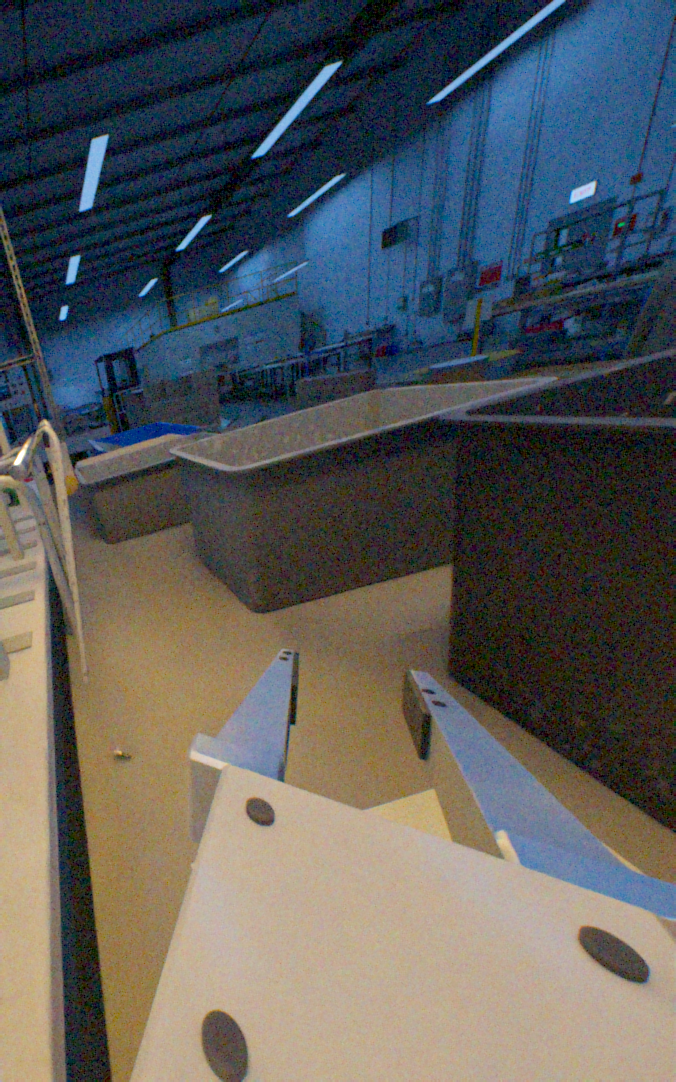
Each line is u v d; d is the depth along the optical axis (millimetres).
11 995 192
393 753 354
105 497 977
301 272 14685
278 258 15678
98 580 859
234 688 474
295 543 542
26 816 277
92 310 20516
